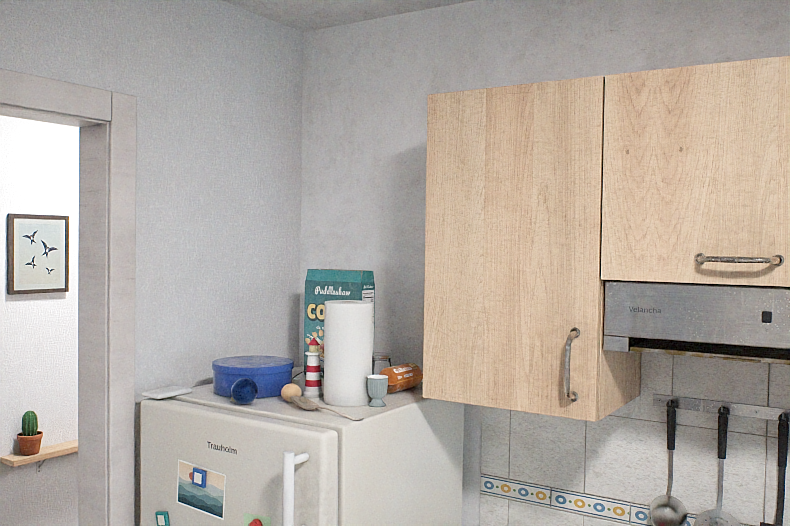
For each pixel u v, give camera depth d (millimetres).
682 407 1674
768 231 1285
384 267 2119
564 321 1488
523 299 1535
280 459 1487
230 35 2016
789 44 1554
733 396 1619
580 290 1469
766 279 1288
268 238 2165
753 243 1298
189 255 1918
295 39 2240
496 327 1569
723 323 1348
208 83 1955
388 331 2114
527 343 1532
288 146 2227
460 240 1613
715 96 1328
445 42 2002
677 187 1367
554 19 1834
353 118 2170
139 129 1776
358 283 1950
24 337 2789
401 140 2082
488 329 1579
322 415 1571
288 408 1632
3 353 2722
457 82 1984
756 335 1318
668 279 1378
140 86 1775
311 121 2256
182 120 1886
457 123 1613
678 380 1681
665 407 1698
